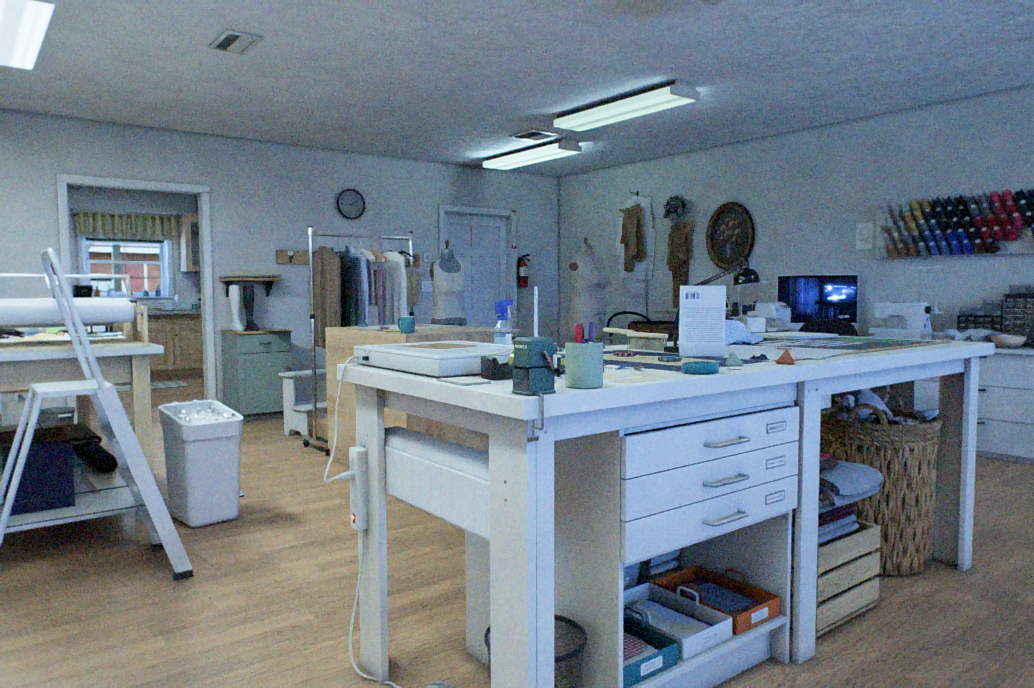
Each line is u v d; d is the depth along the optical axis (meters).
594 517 1.804
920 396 5.230
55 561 3.097
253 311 6.850
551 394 1.511
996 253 5.284
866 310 6.075
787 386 2.142
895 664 2.209
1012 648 2.304
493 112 5.799
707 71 4.745
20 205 5.710
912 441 2.829
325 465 4.798
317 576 2.919
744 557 2.315
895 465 2.827
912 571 2.895
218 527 3.537
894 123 5.830
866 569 2.543
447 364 1.797
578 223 8.809
